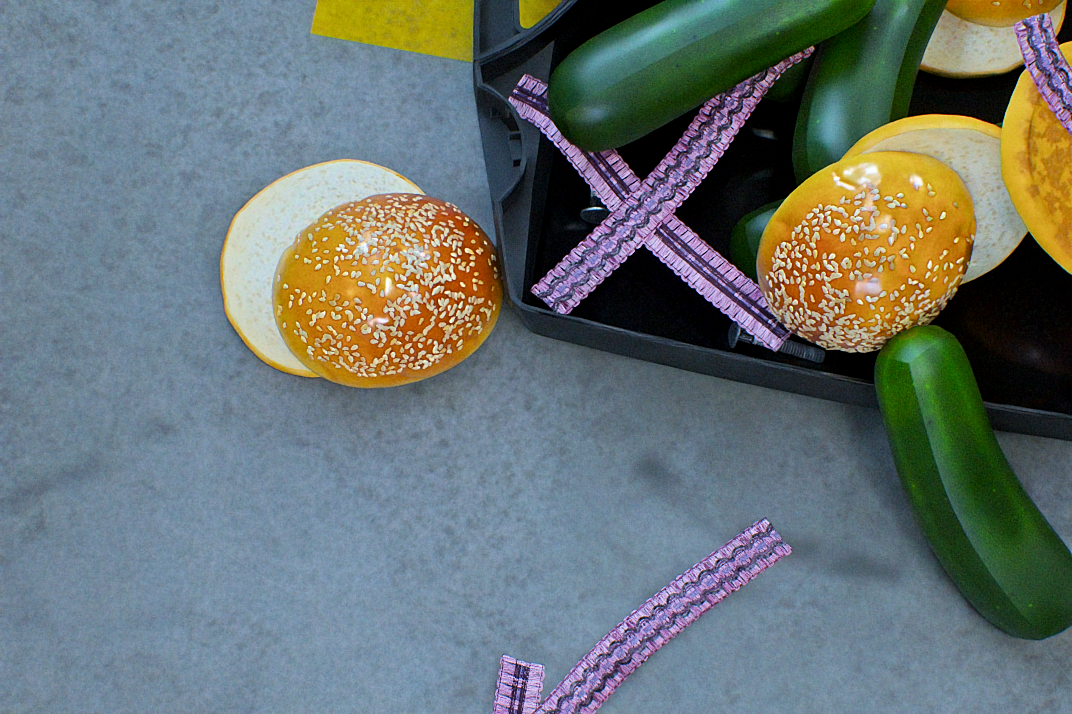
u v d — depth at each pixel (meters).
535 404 1.045
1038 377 1.055
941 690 1.018
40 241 1.057
